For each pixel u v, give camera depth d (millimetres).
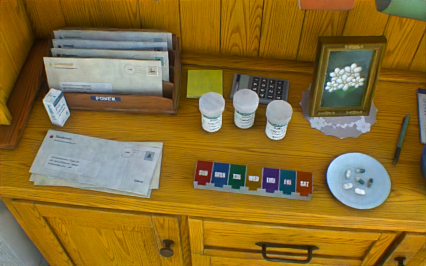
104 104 990
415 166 931
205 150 951
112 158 930
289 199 888
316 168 928
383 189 891
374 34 1013
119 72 958
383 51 890
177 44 995
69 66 955
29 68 1052
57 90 943
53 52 962
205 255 1074
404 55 1051
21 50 1041
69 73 964
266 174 889
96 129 980
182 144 959
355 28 1005
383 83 1061
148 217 940
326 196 891
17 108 983
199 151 950
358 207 866
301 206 879
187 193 894
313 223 870
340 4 748
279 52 1084
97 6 1020
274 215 873
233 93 1025
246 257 1059
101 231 1023
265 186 873
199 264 1119
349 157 932
